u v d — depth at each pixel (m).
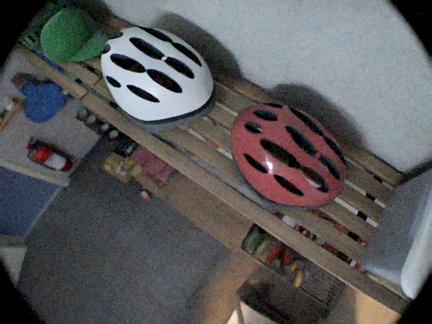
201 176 0.415
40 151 1.562
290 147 0.308
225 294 1.889
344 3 0.232
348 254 0.367
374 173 0.418
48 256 1.992
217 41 0.436
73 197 2.178
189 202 1.688
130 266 1.971
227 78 0.482
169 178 1.602
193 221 1.644
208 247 2.016
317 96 0.401
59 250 2.012
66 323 1.790
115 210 2.133
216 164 0.422
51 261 1.977
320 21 0.274
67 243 2.034
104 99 1.045
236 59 0.451
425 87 0.245
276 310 1.826
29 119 1.382
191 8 0.394
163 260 1.986
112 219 2.106
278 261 1.672
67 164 1.867
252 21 0.343
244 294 1.886
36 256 1.989
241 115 0.360
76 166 2.198
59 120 1.713
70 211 2.133
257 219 0.389
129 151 2.207
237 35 0.390
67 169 1.892
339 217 0.386
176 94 0.357
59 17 0.431
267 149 0.429
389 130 0.353
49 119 1.537
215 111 0.457
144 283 1.924
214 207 1.673
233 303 1.864
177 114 0.387
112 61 0.358
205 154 0.428
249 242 1.850
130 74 0.347
